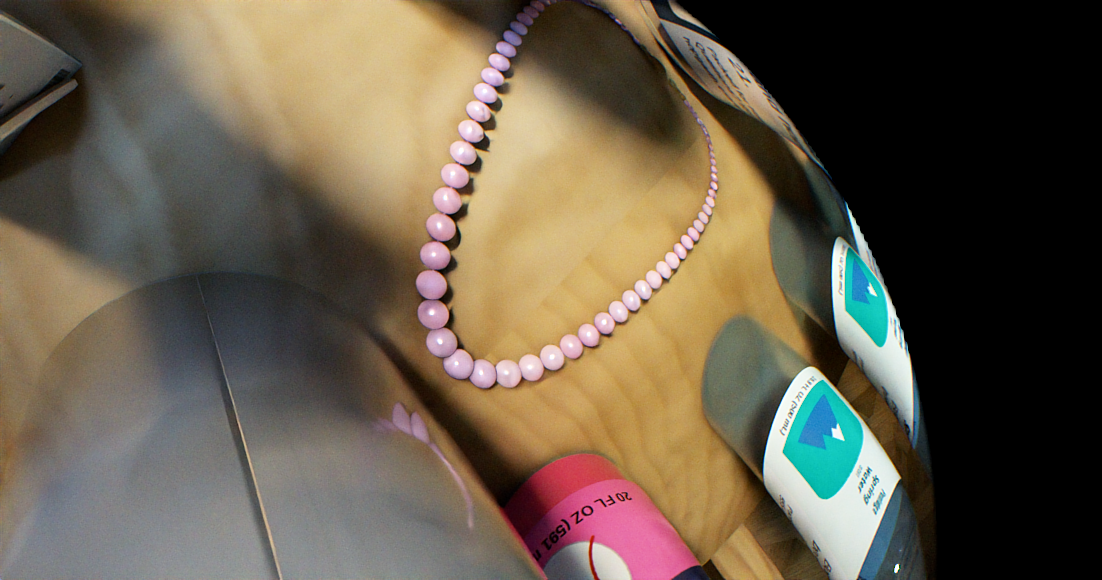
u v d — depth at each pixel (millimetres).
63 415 117
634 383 189
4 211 134
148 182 135
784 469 142
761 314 165
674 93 101
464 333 173
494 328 172
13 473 122
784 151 91
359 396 104
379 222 148
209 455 87
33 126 119
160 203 139
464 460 109
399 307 166
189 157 132
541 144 129
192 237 147
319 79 118
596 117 119
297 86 120
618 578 162
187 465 86
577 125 123
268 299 137
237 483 81
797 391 129
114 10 98
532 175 137
